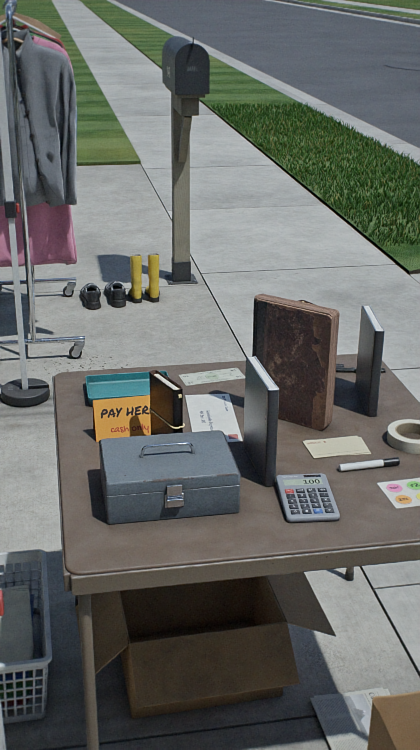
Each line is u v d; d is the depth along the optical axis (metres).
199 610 2.479
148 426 2.003
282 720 2.221
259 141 8.995
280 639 2.162
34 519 2.995
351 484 1.829
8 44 3.611
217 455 1.755
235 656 2.129
